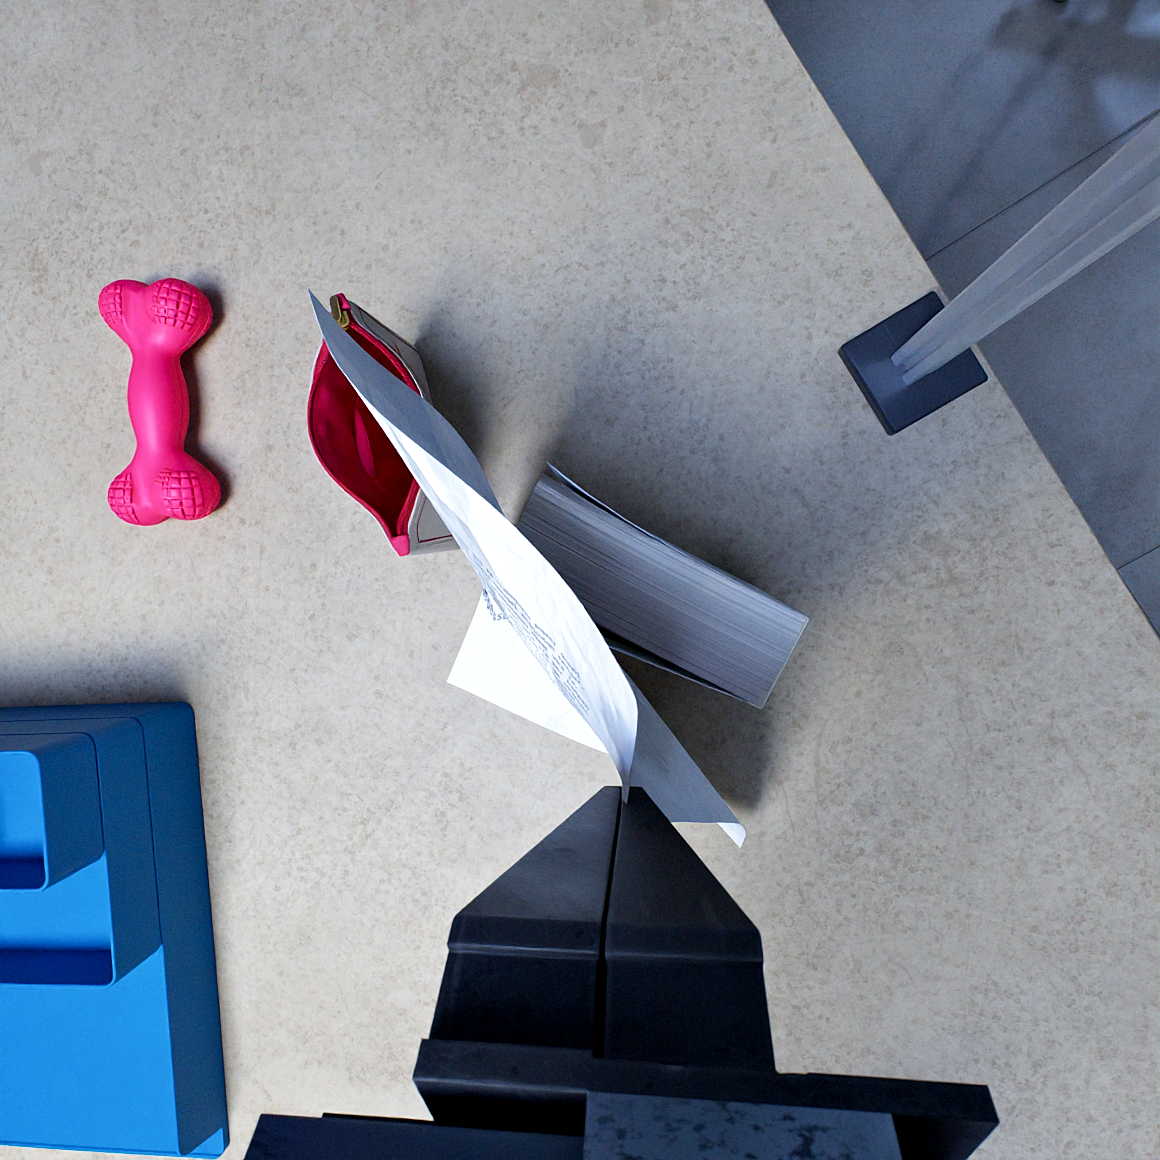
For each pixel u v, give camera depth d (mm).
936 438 394
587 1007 103
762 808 416
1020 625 392
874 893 409
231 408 453
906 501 398
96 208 461
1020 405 1107
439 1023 102
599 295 417
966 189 1105
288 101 439
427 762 444
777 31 397
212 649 462
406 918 450
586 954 108
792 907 416
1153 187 179
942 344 324
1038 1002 399
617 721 166
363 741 449
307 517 449
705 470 413
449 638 439
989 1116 87
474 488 317
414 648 442
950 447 393
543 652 214
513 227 423
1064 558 387
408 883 449
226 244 449
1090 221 209
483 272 426
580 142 415
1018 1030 401
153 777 426
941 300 391
